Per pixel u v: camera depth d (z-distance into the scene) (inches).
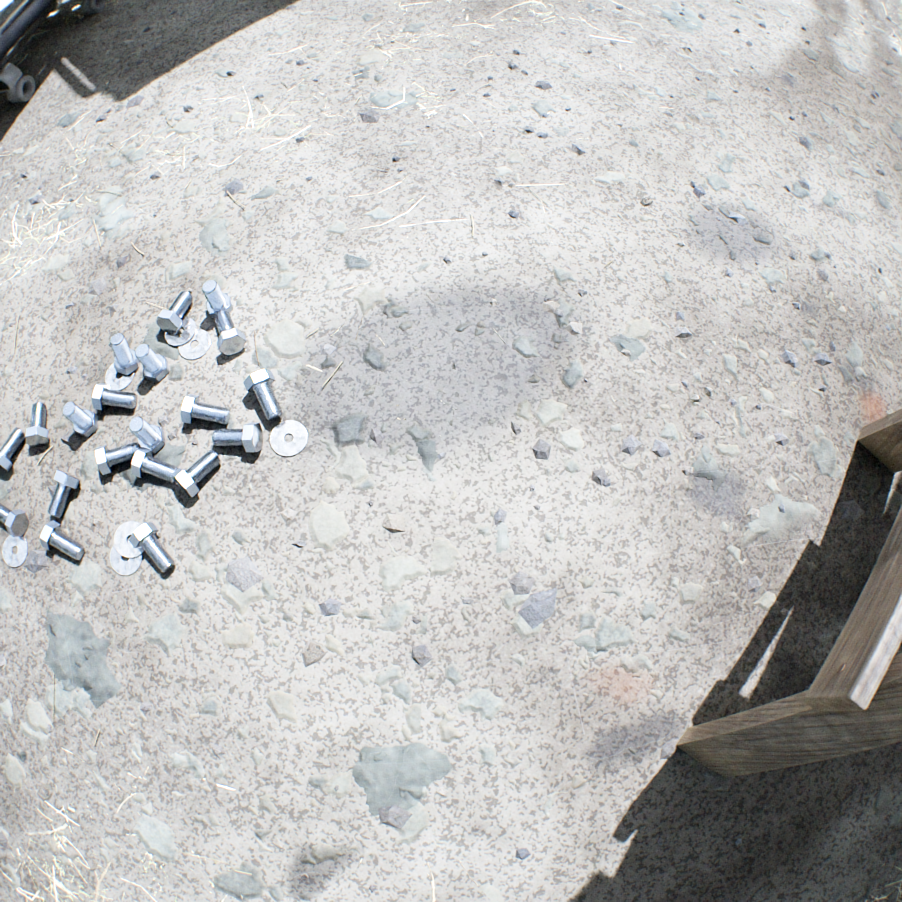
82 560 25.17
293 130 33.49
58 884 19.78
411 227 30.94
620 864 21.12
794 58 37.95
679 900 20.36
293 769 22.53
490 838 21.65
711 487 26.54
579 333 28.94
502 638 24.45
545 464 26.87
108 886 20.05
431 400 27.80
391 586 25.13
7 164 33.77
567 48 36.49
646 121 34.09
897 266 31.15
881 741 14.05
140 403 27.70
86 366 28.37
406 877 21.03
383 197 31.62
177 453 26.91
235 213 31.37
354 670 23.97
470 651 24.28
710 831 21.45
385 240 30.66
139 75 36.17
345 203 31.49
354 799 22.17
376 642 24.36
